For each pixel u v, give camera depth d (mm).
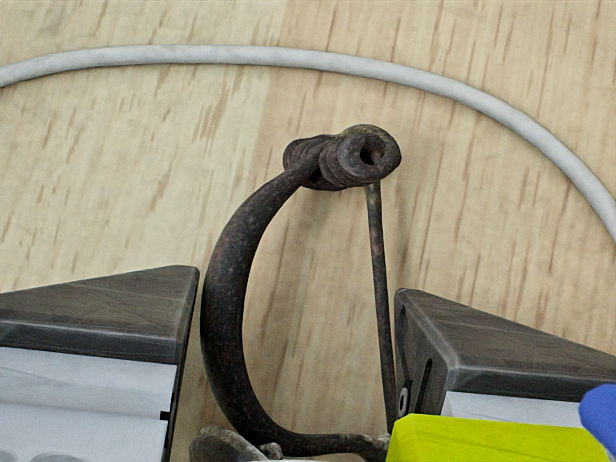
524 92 227
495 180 225
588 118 228
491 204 225
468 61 226
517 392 160
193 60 217
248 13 221
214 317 196
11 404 145
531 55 228
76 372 148
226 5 221
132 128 218
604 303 227
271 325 219
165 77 219
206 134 219
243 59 217
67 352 152
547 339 182
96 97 217
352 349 220
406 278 222
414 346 188
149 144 218
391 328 221
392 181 223
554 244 226
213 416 216
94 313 158
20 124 215
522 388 160
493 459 133
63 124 216
